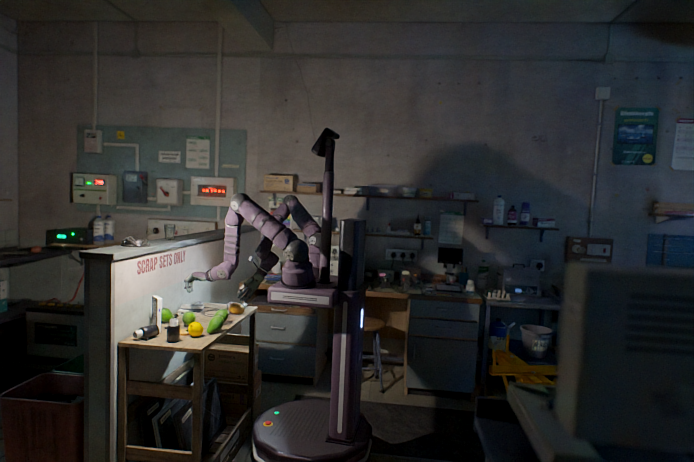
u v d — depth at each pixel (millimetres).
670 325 829
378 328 3247
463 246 3710
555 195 3604
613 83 3501
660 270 860
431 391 3254
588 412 855
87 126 3976
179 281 2458
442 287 3383
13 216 4076
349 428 2111
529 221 3640
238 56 3804
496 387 3470
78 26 3944
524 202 3516
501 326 3271
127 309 1986
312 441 2118
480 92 3613
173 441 2158
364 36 3682
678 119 3466
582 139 3553
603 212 3573
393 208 3752
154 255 2186
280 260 3888
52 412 1970
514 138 3609
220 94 3828
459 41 3604
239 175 3856
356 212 3788
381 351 3845
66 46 3968
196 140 3876
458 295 3205
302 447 2063
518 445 1284
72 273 4110
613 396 848
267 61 3783
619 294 835
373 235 3549
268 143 3830
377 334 3285
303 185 3639
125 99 3942
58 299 4028
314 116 3771
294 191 3737
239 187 3863
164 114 3913
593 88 3519
